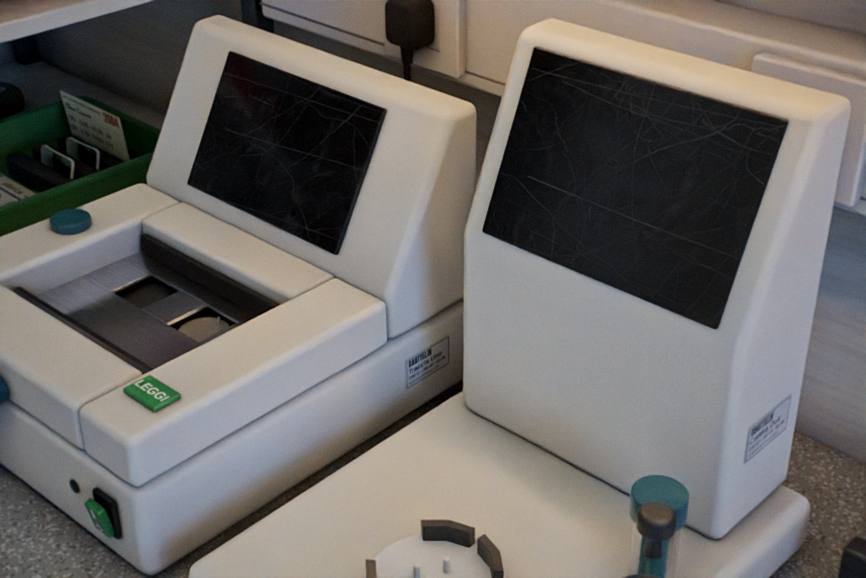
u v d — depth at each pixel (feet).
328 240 3.208
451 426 3.069
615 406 2.746
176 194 3.581
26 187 4.162
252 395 2.855
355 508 2.819
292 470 3.053
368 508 2.819
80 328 3.065
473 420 3.089
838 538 2.972
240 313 3.229
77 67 5.109
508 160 2.771
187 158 3.564
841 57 2.666
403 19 3.335
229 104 3.465
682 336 2.538
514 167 2.761
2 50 5.172
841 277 3.054
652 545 2.355
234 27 3.547
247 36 3.491
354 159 3.181
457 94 3.697
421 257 3.130
